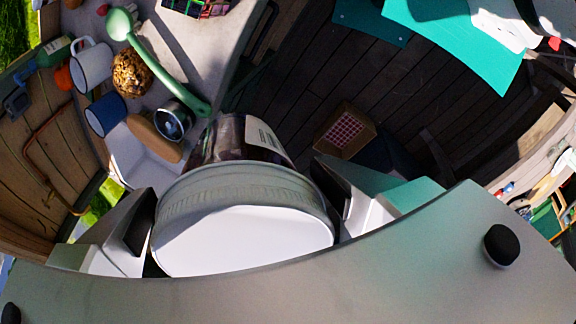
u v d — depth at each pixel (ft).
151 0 0.473
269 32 1.836
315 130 4.388
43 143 0.751
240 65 1.988
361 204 0.165
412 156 4.106
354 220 0.181
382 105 3.521
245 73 1.933
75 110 1.149
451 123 3.245
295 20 2.452
